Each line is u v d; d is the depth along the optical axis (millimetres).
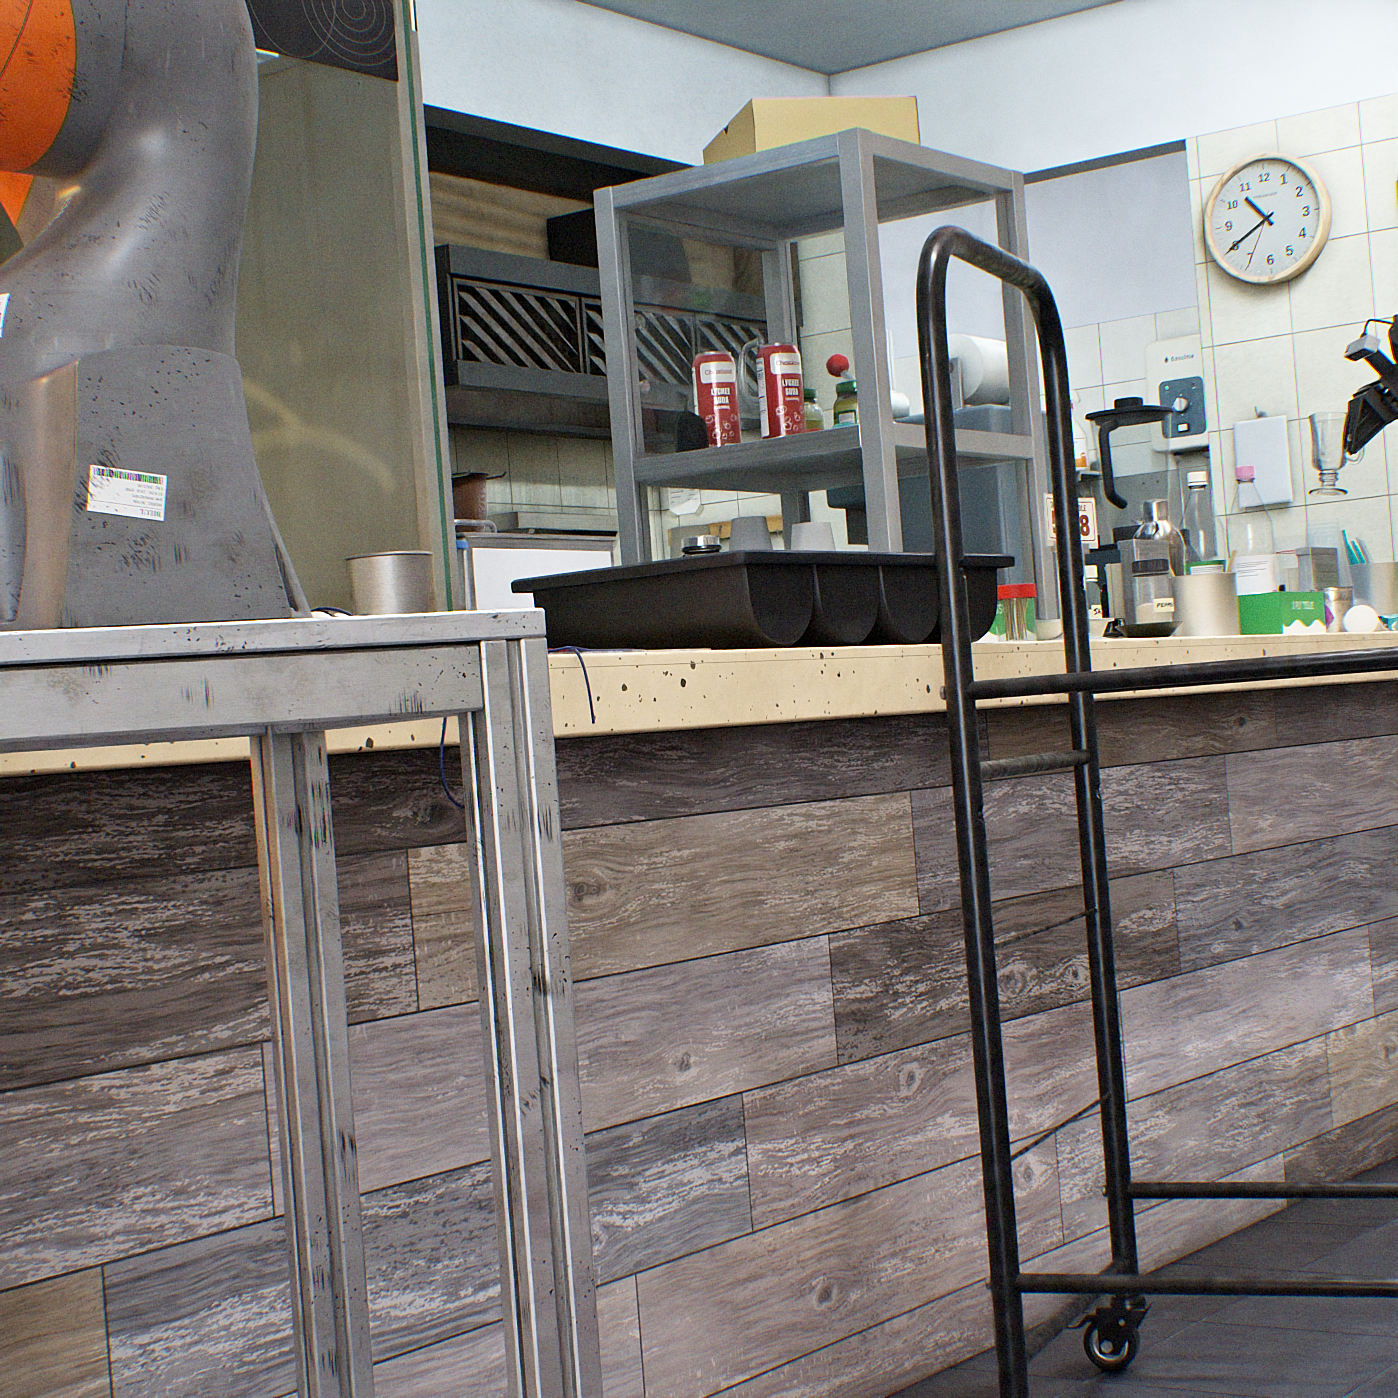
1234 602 3791
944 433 2535
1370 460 5880
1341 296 5906
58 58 1409
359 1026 2290
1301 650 3677
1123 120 6212
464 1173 2389
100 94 1433
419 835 2370
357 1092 2283
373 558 2464
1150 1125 3508
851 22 6209
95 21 1414
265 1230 2183
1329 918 4046
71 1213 2019
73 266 1423
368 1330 1707
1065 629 2982
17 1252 1975
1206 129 6086
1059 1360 3046
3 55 1394
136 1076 2081
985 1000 2529
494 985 1417
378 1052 2308
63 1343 2004
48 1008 2014
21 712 1274
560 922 1411
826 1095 2879
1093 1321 2973
